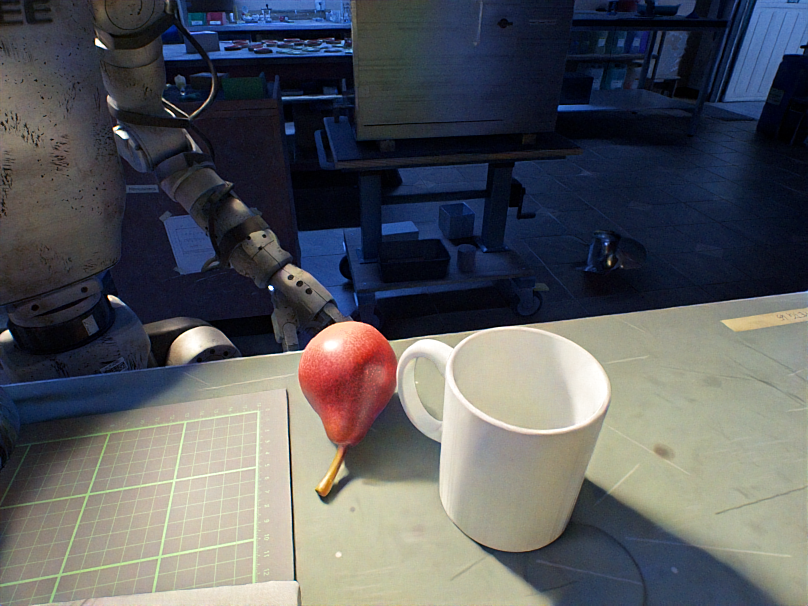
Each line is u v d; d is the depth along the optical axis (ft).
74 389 1.228
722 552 0.877
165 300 5.133
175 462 1.029
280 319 1.919
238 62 8.317
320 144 5.254
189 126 1.926
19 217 1.333
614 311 6.338
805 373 1.284
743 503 0.961
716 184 10.397
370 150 4.751
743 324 1.469
